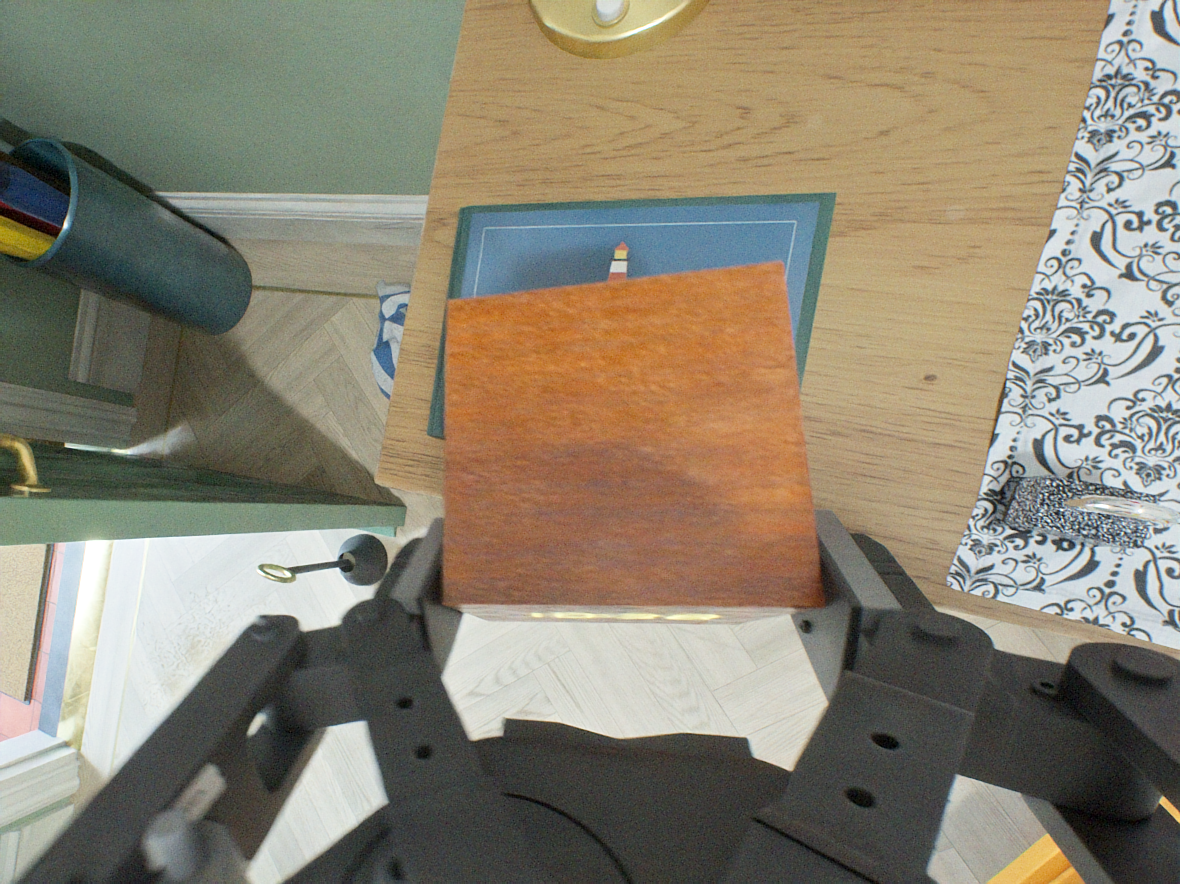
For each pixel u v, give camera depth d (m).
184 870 0.076
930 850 0.054
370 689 0.084
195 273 1.306
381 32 0.694
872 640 0.085
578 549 0.116
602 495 0.118
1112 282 0.296
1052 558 0.304
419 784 0.069
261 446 1.467
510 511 0.121
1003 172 0.312
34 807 1.591
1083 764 0.076
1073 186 0.301
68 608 1.726
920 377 0.326
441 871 0.056
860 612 0.093
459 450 0.127
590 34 0.375
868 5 0.334
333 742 1.390
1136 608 0.293
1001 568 0.312
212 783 0.086
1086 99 0.300
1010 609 0.311
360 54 0.740
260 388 1.468
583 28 0.376
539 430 0.124
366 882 0.065
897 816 0.057
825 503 0.342
